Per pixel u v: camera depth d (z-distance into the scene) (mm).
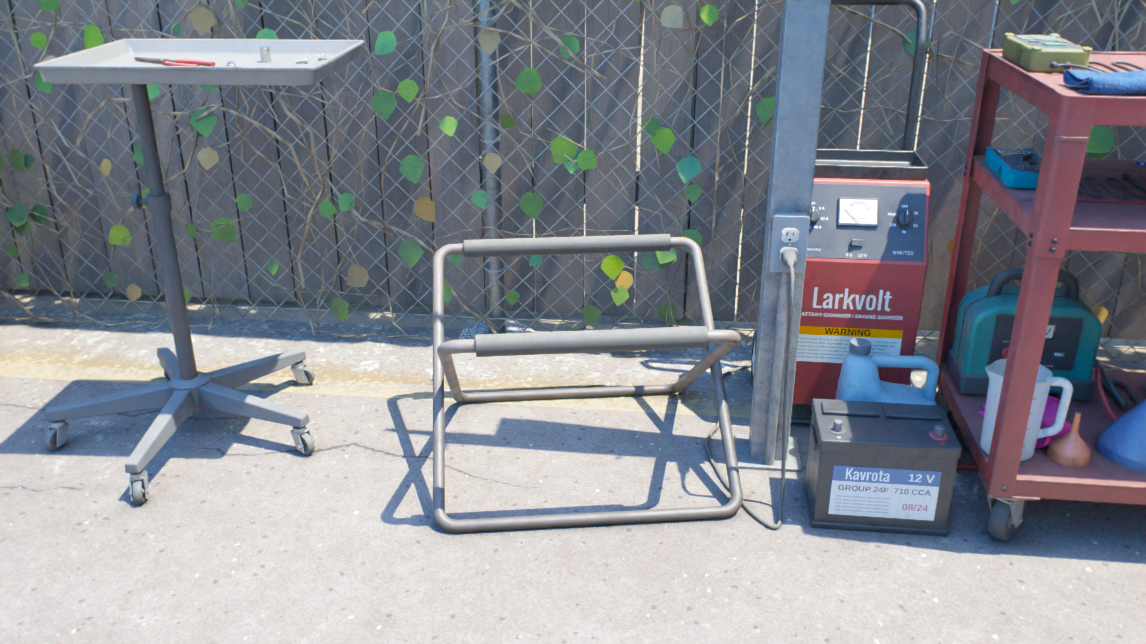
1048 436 1889
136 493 2015
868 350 2071
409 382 2546
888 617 1720
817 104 1872
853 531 1952
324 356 2692
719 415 2097
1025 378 1731
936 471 1884
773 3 2304
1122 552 1889
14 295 2919
